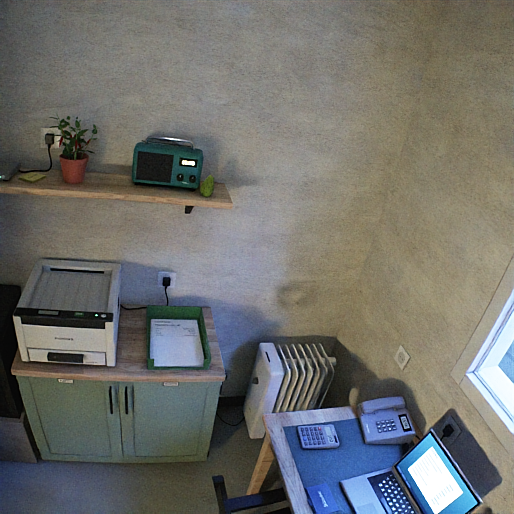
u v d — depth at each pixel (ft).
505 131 3.851
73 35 3.983
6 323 4.654
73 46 4.049
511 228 3.788
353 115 5.353
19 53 3.890
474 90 4.288
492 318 3.967
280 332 7.035
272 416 4.733
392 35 4.872
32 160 4.579
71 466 5.650
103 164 4.868
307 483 3.927
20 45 3.846
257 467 5.141
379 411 4.917
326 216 6.069
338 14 4.590
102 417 5.090
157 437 5.557
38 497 4.955
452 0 4.500
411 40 4.958
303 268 6.452
